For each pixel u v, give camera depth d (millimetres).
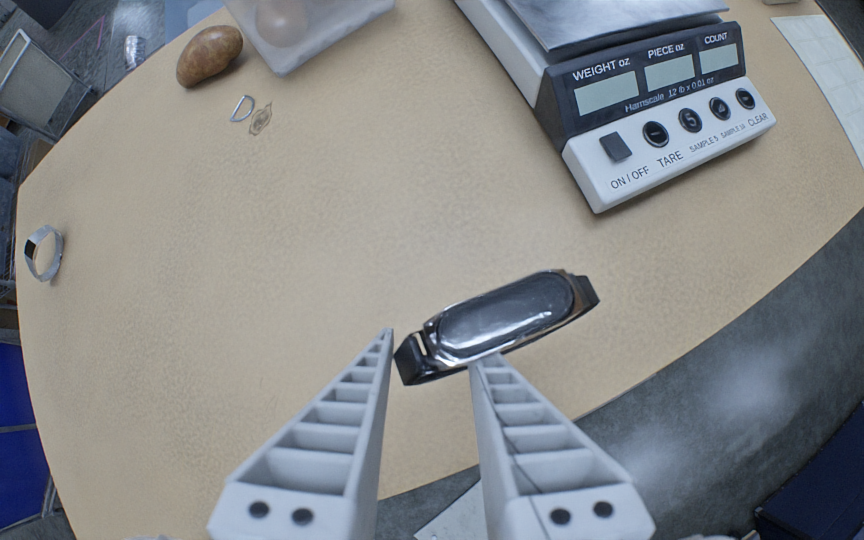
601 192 277
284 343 320
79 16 1903
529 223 320
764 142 313
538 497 65
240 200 348
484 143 335
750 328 1104
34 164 1191
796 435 1004
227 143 362
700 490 1025
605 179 278
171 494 304
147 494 305
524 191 325
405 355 133
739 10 346
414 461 295
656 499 1041
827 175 299
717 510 999
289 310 325
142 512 301
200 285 337
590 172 280
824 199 296
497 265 316
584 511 60
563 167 326
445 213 327
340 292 324
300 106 360
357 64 363
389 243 327
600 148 282
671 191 314
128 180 372
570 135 286
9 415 804
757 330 1100
